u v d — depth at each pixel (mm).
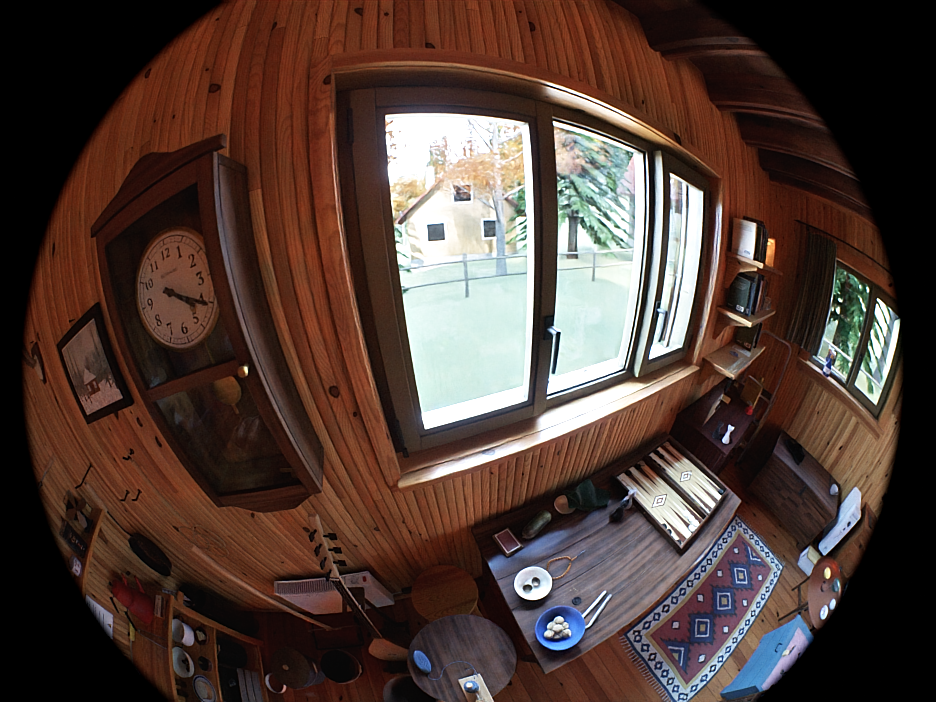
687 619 765
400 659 844
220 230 238
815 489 629
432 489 817
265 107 237
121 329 197
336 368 537
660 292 831
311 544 774
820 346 793
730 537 1099
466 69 313
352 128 348
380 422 612
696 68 311
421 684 515
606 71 349
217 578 732
